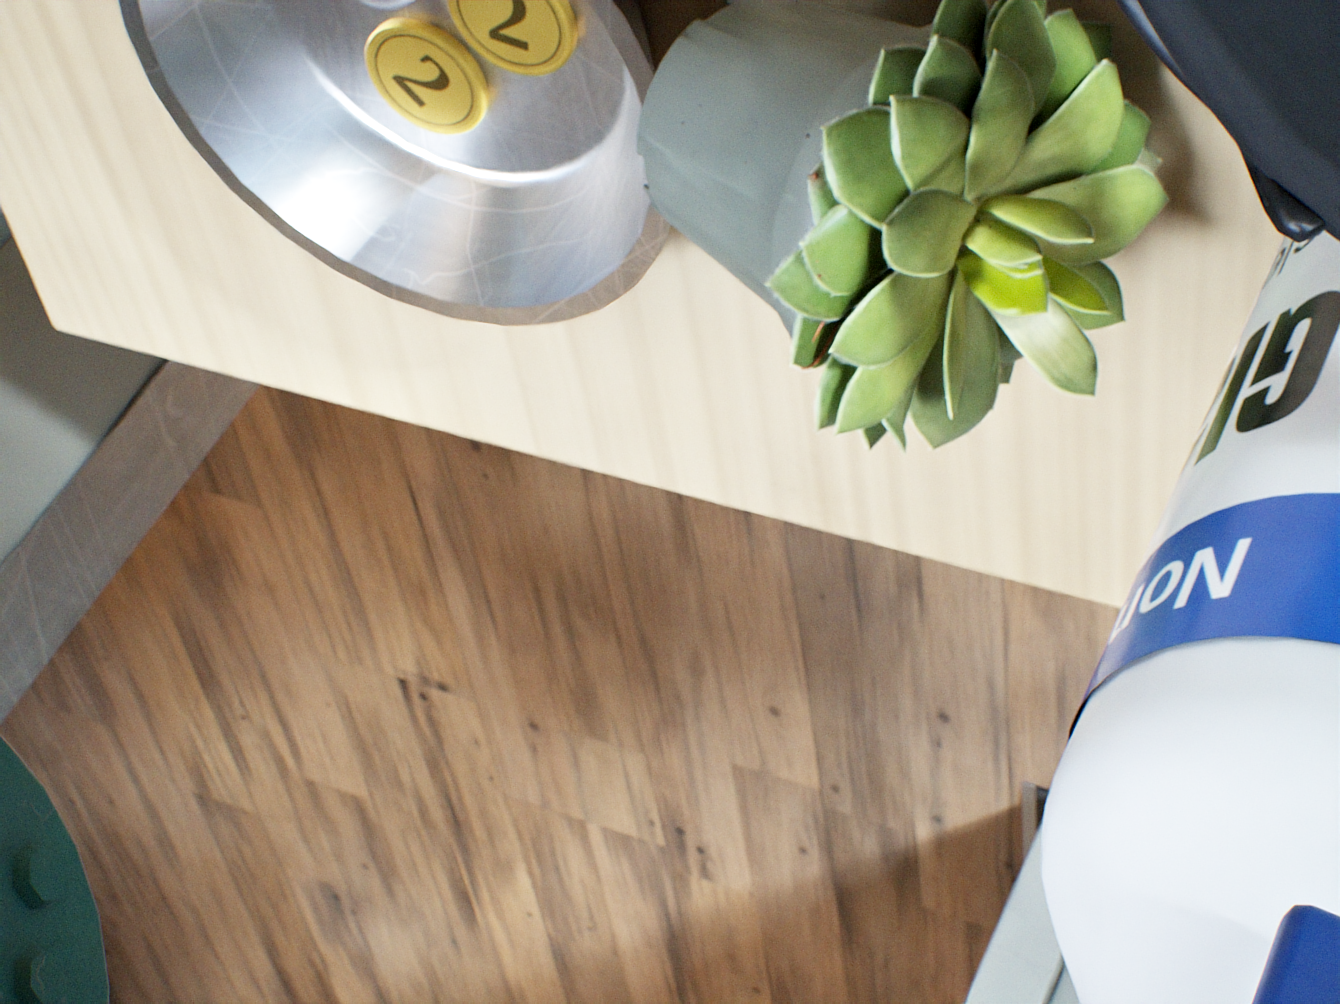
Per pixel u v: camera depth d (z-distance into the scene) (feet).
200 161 1.612
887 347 1.142
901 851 7.653
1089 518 1.488
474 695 8.100
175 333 1.776
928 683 6.923
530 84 1.402
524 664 7.813
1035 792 7.075
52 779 10.151
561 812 8.435
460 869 9.106
